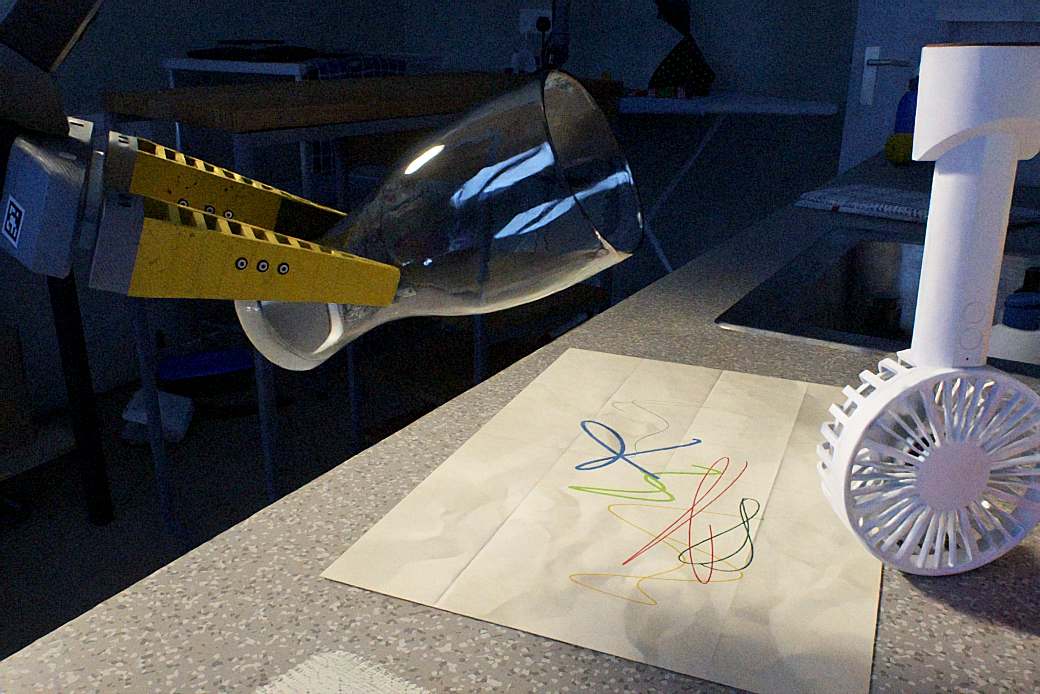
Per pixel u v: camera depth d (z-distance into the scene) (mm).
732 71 3210
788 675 366
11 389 2087
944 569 430
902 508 419
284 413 2808
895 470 441
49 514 2242
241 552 448
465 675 366
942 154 387
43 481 2397
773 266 954
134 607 406
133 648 380
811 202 1247
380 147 2187
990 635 392
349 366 2462
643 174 3492
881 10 2799
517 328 2166
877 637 390
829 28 3010
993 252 388
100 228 301
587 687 360
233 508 2274
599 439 566
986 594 419
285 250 343
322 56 3055
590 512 484
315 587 421
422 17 3785
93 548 2103
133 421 2553
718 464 536
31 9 324
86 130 389
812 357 705
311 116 1622
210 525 2199
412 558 442
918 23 2764
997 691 360
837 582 426
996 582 428
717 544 456
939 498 419
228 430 2692
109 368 2921
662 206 3490
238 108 1560
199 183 427
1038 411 412
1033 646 385
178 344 3152
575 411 605
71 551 2091
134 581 1983
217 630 392
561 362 689
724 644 384
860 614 404
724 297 850
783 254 1001
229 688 358
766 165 3245
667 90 3008
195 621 397
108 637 387
